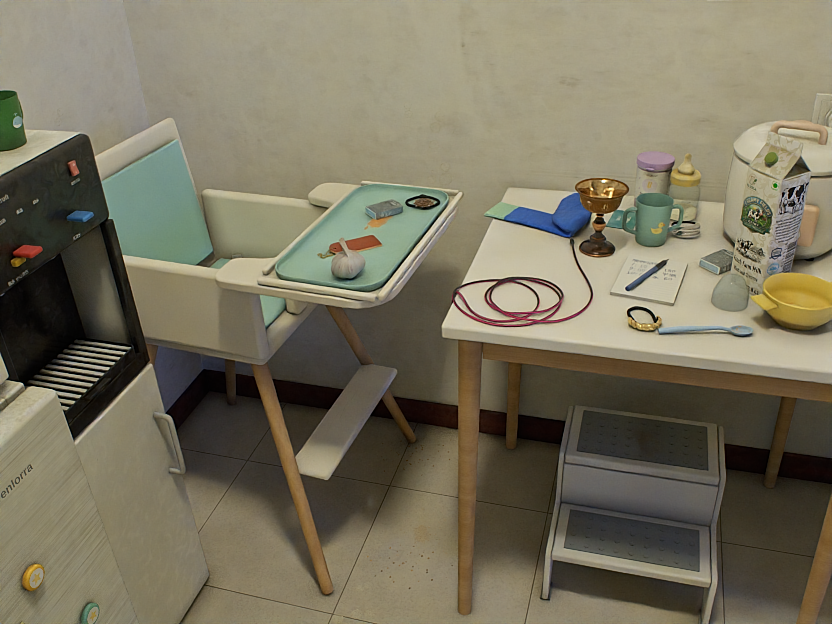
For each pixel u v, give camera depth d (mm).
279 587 1745
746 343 1201
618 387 1978
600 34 1562
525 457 2073
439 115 1743
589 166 1707
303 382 2269
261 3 1724
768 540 1795
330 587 1716
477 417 1397
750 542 1792
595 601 1677
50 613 1002
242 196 1798
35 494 955
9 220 1091
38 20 1569
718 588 1689
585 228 1564
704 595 1616
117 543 1412
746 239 1290
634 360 1215
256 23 1751
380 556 1810
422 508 1933
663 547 1615
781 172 1203
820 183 1319
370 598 1710
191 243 1803
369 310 2072
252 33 1766
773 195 1218
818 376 1140
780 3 1443
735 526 1836
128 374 1400
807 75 1493
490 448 2109
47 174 1153
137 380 1422
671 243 1494
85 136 1227
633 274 1385
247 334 1525
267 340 1597
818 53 1468
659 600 1671
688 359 1187
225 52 1808
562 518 1698
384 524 1893
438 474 2033
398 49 1692
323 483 2022
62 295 1393
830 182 1319
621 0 1519
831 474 1919
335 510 1939
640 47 1553
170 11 1793
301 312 1697
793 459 1928
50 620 1004
